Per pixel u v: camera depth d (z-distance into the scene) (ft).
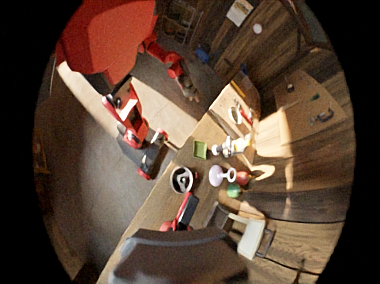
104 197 2.557
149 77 4.622
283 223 0.835
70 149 1.808
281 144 1.716
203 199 1.618
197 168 1.691
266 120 2.934
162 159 4.175
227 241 0.196
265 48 3.477
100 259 1.427
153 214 1.209
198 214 1.516
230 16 3.251
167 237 0.204
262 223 0.923
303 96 1.309
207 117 2.034
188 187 1.498
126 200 3.058
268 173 1.784
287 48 2.314
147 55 4.839
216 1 2.773
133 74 4.175
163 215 1.272
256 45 3.780
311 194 0.575
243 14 2.676
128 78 0.902
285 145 1.622
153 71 4.822
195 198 0.473
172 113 4.839
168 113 4.739
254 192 1.867
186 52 6.614
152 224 1.159
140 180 3.547
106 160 2.933
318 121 0.720
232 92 2.807
